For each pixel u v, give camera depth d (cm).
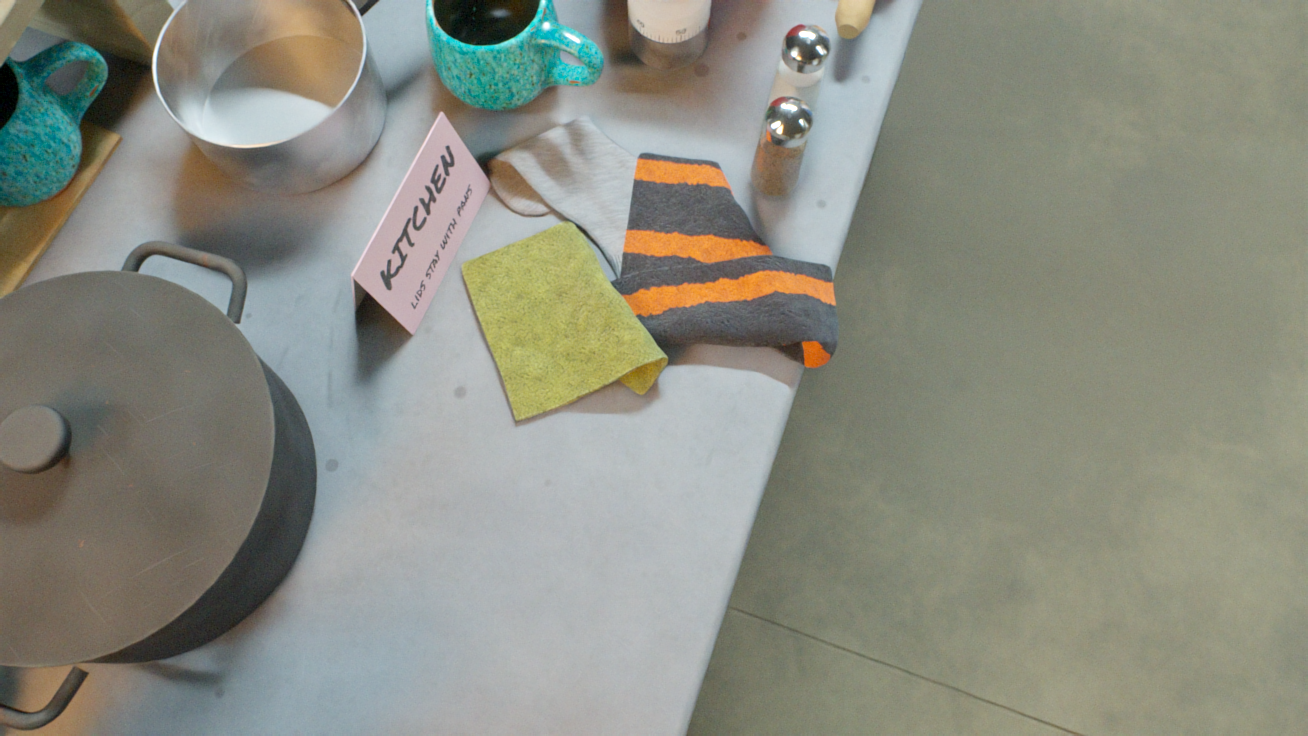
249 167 69.6
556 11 71.5
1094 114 159.2
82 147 75.2
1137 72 161.5
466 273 71.1
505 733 61.8
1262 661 132.5
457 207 70.8
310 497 65.2
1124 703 131.2
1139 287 149.7
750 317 67.9
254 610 64.0
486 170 74.3
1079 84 161.0
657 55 74.9
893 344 147.7
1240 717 130.4
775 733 131.0
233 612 61.3
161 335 58.6
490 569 65.0
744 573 137.6
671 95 76.0
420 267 68.8
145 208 73.9
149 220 73.6
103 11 71.7
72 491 54.8
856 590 136.5
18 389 57.0
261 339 70.4
